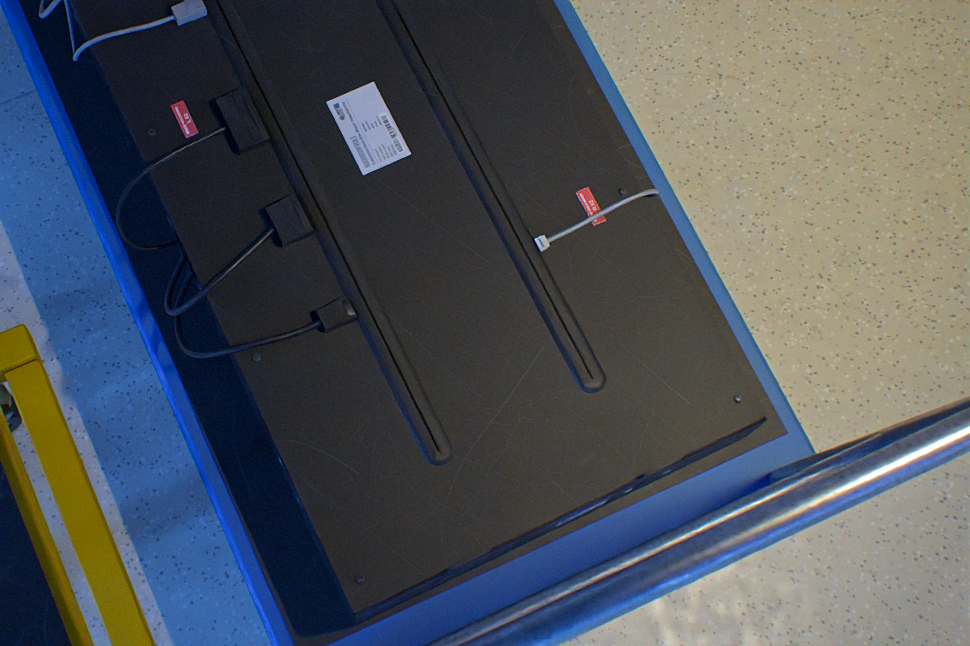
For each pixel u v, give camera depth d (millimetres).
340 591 1624
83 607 1854
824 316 1970
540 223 1692
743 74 2070
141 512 1889
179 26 1760
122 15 1763
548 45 1756
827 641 1849
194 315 1766
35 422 1755
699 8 2099
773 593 1865
